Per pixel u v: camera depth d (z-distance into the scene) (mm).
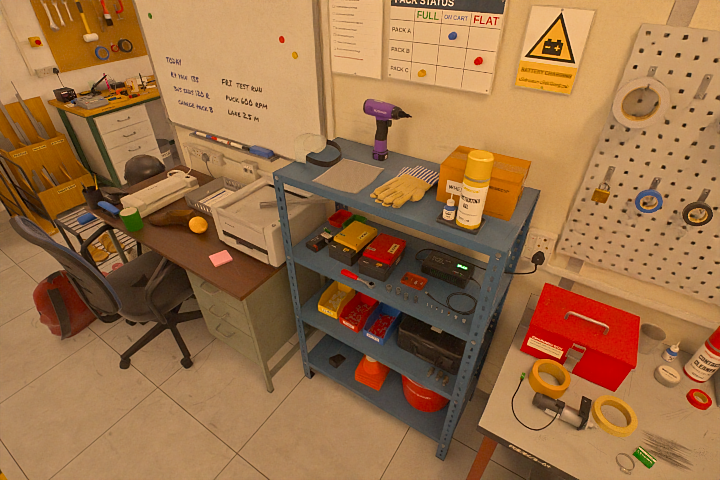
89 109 2899
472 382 1810
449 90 1202
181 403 1869
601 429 997
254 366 2047
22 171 2685
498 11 1001
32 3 2814
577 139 1071
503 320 1570
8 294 2460
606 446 961
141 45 3604
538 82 1043
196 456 1667
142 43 3605
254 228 1486
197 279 1678
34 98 3025
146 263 2056
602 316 1131
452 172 1060
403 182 1175
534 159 1167
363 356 1844
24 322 2269
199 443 1713
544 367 1126
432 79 1197
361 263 1356
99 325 2261
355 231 1477
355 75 1351
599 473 909
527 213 1083
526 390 1092
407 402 1727
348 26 1267
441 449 1615
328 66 1382
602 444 965
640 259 1124
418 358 1509
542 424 1010
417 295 1304
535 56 1015
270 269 1559
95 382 1952
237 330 1727
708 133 885
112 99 3087
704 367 1067
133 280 1939
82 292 1662
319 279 2007
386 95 1334
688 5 802
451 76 1160
